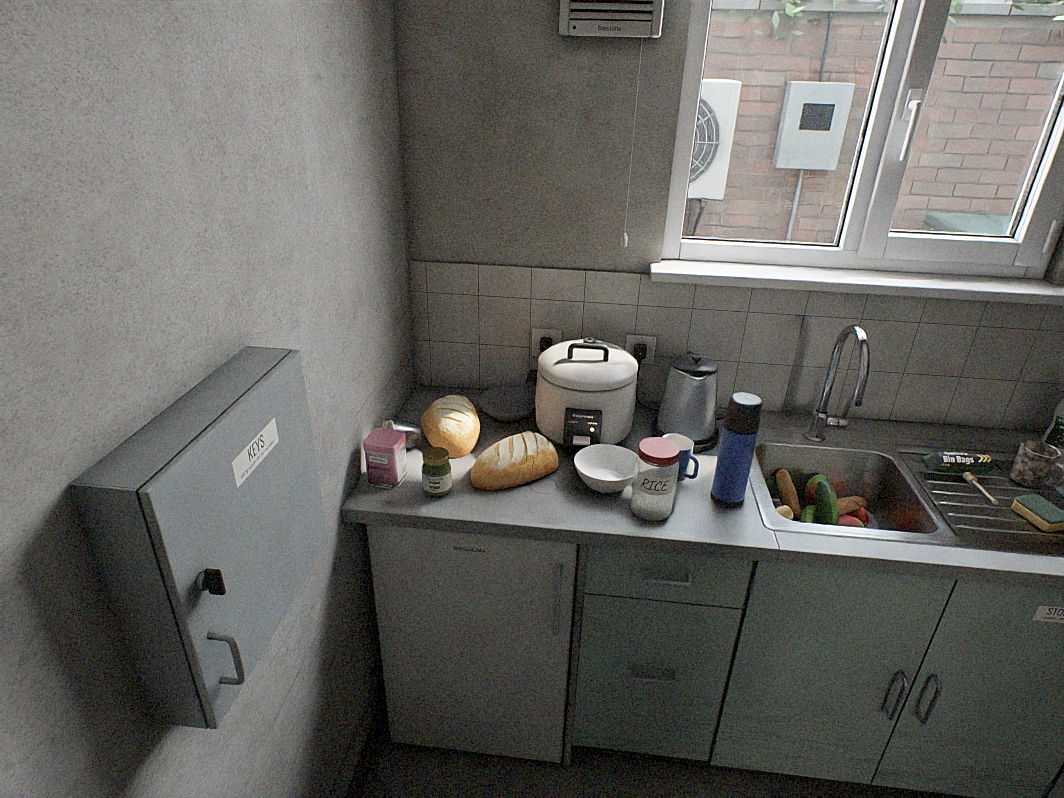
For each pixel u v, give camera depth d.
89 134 0.692
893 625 1.477
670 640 1.575
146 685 0.839
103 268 0.725
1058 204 1.635
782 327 1.826
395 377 1.828
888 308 1.768
